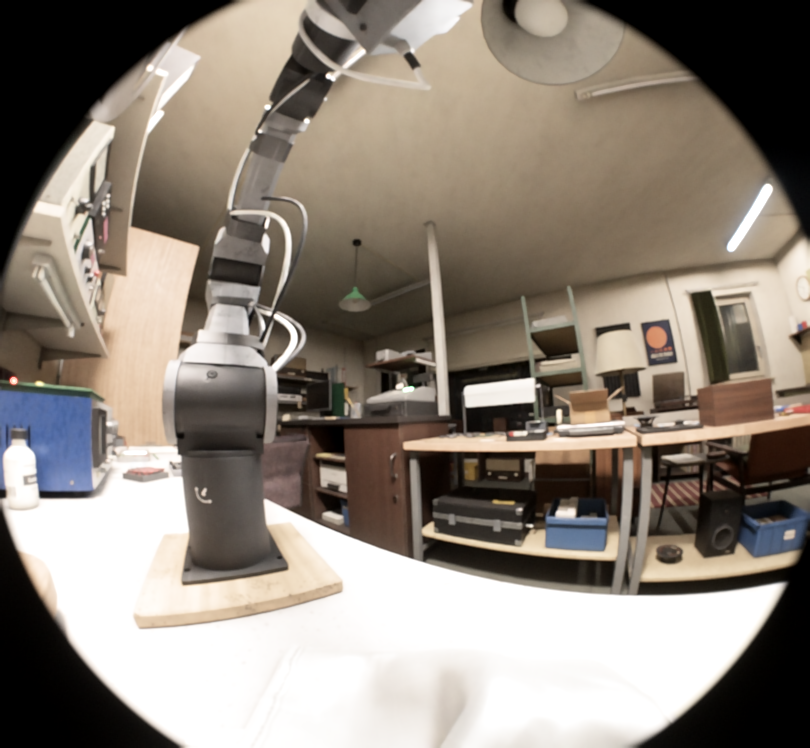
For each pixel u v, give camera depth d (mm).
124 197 450
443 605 136
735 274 1883
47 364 544
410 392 1698
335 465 2003
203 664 66
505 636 101
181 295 1299
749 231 1290
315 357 4812
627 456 867
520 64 161
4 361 242
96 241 336
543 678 51
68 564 82
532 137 1241
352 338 5621
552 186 1660
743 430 547
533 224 2169
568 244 2412
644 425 1056
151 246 1106
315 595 139
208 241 2035
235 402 162
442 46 700
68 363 739
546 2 76
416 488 1465
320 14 76
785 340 1429
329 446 2258
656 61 432
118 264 732
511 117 1114
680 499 1627
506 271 3085
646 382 2741
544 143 1270
